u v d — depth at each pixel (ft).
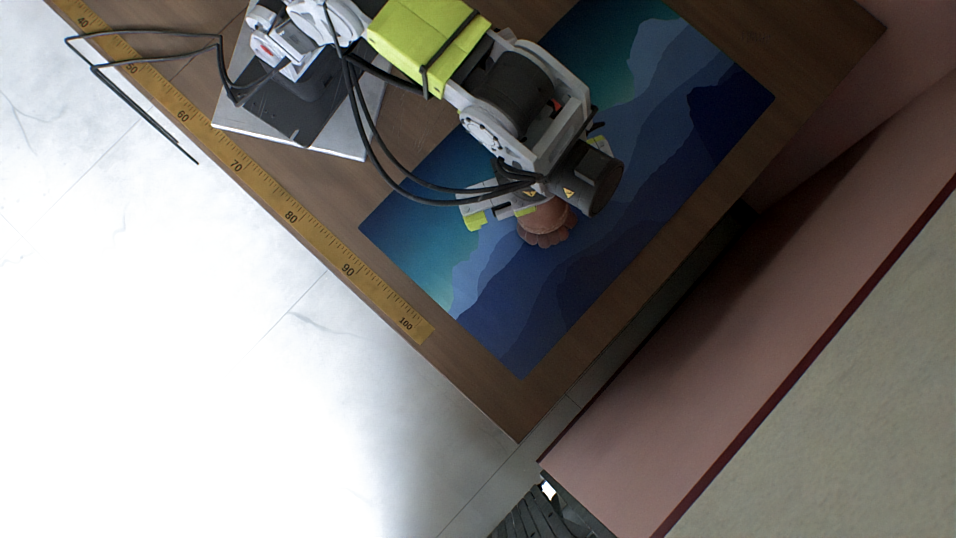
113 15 3.357
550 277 3.193
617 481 2.748
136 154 6.193
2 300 6.017
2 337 5.975
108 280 6.044
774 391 1.956
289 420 5.894
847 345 1.742
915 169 2.480
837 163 4.220
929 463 1.048
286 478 5.831
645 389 3.900
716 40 3.350
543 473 5.617
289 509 5.798
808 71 3.332
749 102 3.306
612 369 5.960
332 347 5.976
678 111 3.298
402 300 3.176
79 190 6.148
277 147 3.271
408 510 5.802
